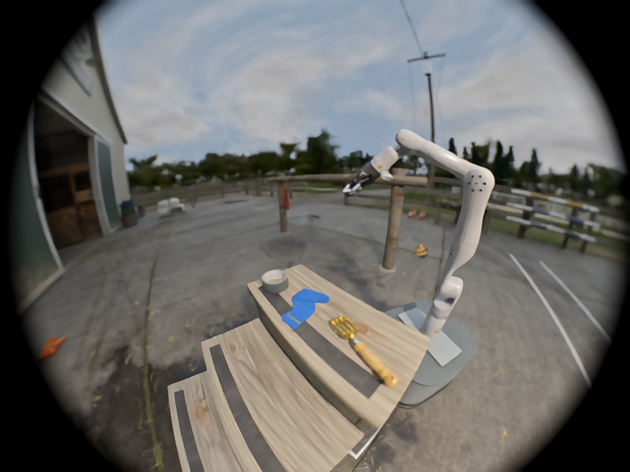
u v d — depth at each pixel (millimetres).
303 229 3257
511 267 1407
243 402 298
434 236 2755
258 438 209
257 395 328
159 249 2165
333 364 292
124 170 4504
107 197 2834
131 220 3734
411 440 312
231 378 365
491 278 1299
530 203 1985
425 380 398
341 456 177
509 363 451
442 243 2407
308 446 203
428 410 418
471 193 349
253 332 568
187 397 354
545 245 1851
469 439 221
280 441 211
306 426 254
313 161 40153
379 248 2325
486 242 2324
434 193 3962
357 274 1693
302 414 286
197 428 257
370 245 2441
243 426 232
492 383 404
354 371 272
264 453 175
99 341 467
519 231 2363
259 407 293
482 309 938
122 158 4198
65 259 1203
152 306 983
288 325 406
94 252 1725
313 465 158
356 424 242
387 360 289
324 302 497
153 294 1129
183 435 214
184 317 971
